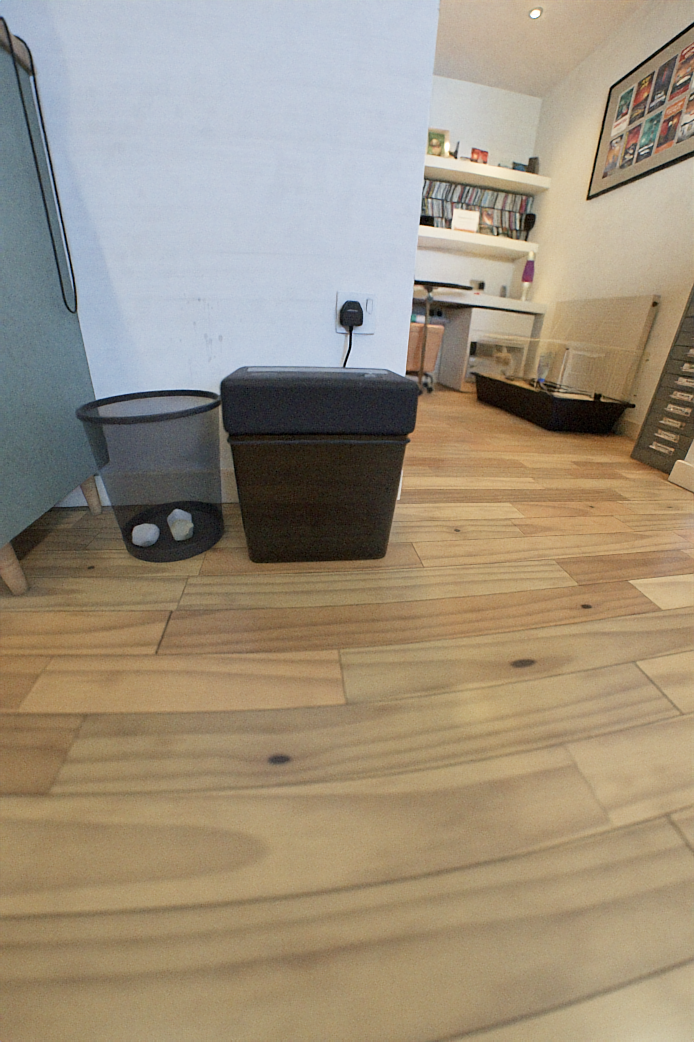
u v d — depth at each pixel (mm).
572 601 608
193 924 237
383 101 553
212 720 395
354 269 688
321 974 217
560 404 1715
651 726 393
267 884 263
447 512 903
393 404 545
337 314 720
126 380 732
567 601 608
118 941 223
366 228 653
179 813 305
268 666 472
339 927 241
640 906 248
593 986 210
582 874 269
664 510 984
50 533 728
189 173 572
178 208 596
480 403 2418
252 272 668
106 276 632
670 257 1541
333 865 278
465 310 2603
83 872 257
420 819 312
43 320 553
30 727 361
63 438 624
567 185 2144
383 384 530
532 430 1797
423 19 501
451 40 1851
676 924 236
